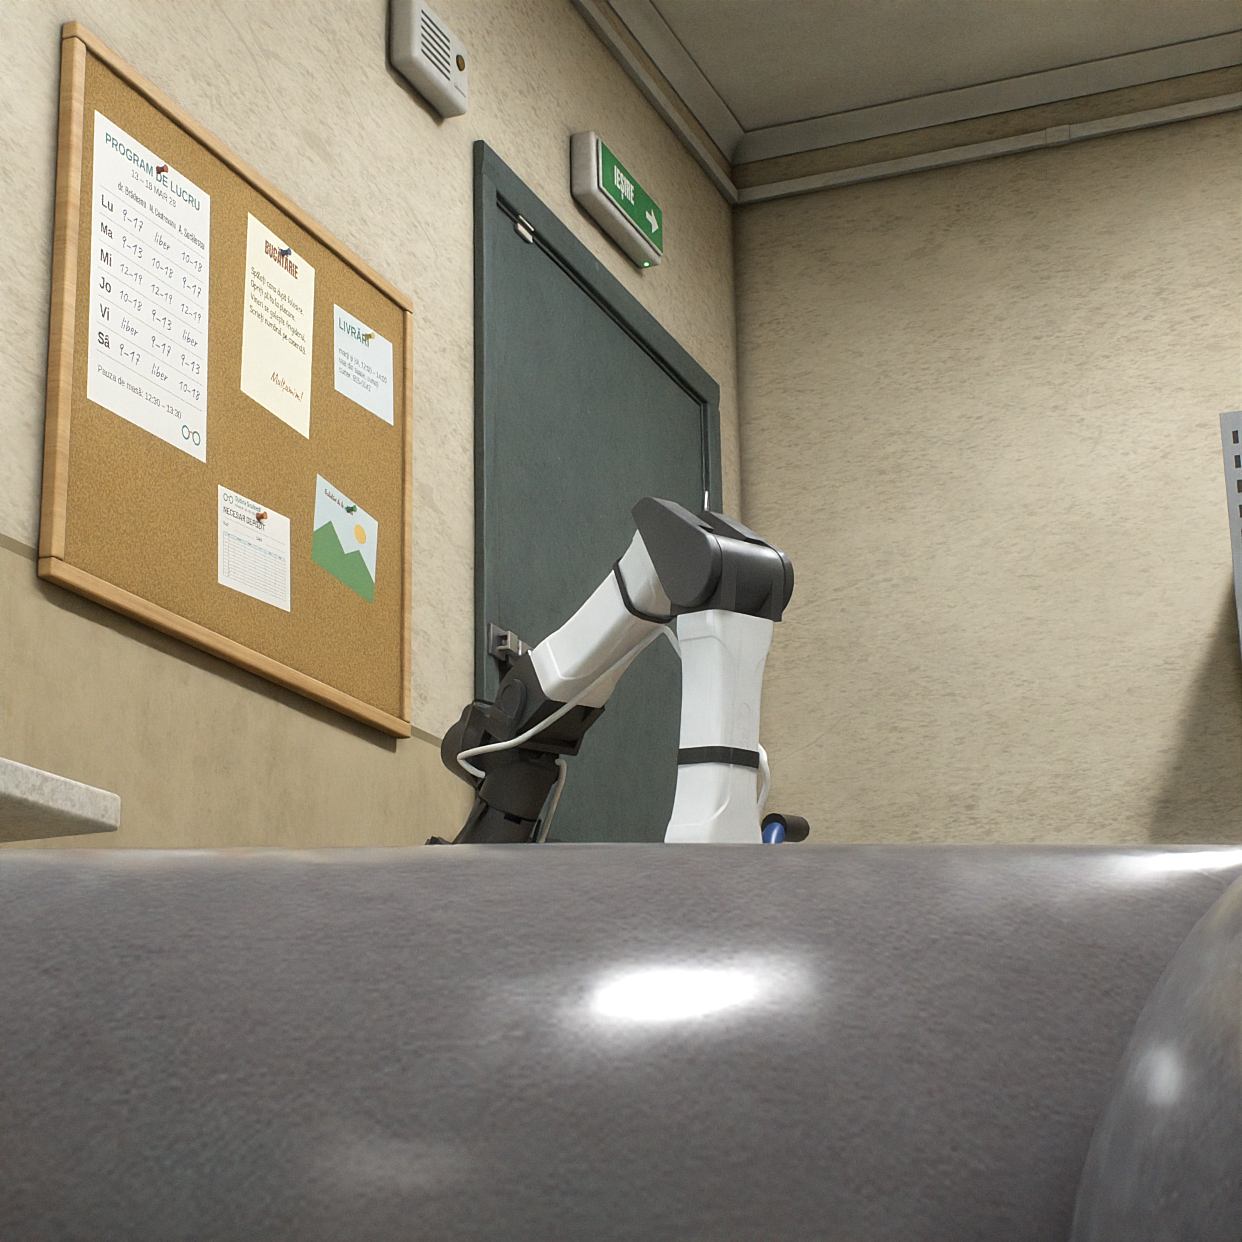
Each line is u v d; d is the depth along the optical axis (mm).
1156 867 838
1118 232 4027
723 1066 713
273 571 2507
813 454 4134
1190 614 3817
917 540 4022
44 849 842
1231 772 3730
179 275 2397
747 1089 708
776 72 4096
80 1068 713
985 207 4130
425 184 3031
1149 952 786
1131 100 4079
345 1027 719
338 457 2682
